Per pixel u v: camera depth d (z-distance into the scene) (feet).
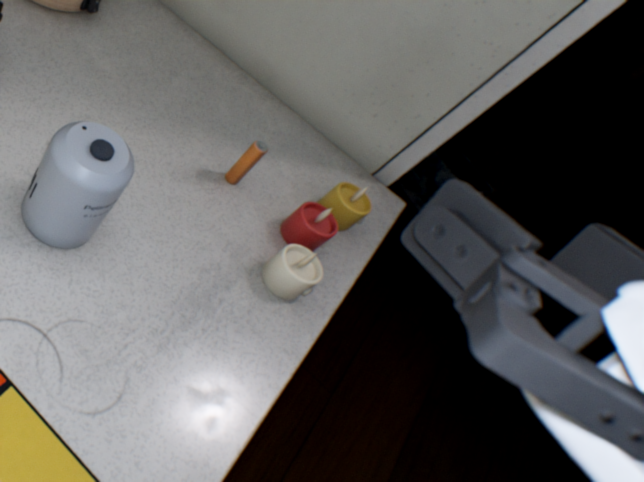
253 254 1.676
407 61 1.823
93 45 2.019
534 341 0.520
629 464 0.501
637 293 0.529
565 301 0.590
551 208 7.507
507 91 1.692
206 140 1.903
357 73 1.938
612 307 0.539
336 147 2.085
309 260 1.543
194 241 1.640
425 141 1.900
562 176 8.044
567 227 7.364
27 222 1.484
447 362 5.494
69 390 1.288
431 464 4.805
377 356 5.292
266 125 2.041
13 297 1.379
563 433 0.551
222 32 2.193
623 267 0.765
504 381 5.563
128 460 1.237
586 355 6.103
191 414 1.339
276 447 4.494
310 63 2.027
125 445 1.254
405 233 0.791
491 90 1.716
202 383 1.392
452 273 0.692
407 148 1.948
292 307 1.605
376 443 4.769
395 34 1.811
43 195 1.384
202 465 1.277
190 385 1.380
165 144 1.835
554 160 8.232
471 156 7.671
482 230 0.693
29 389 1.263
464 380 5.427
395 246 6.220
